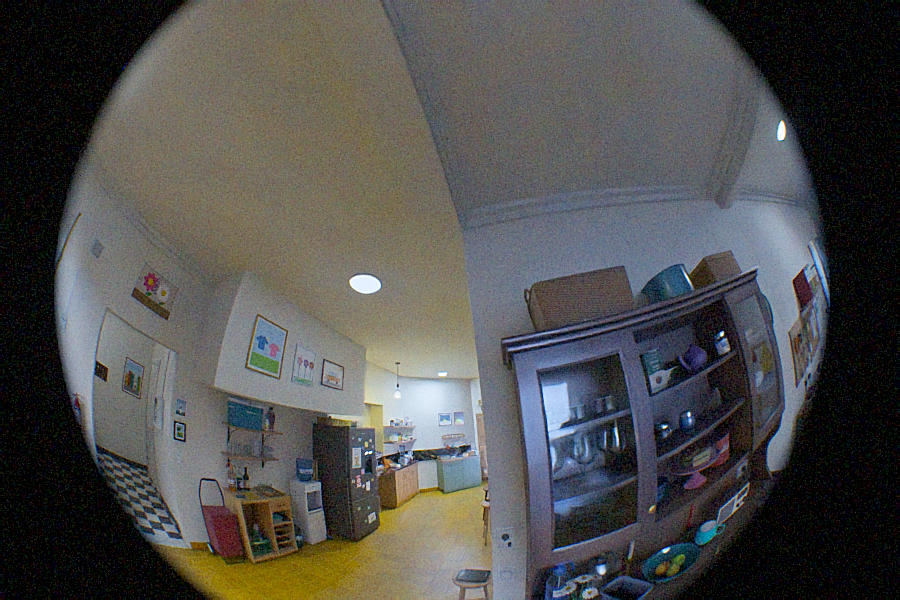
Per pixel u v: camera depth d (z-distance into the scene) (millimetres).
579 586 297
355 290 2200
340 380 2859
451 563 1437
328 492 2246
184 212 1036
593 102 787
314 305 2411
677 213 1092
